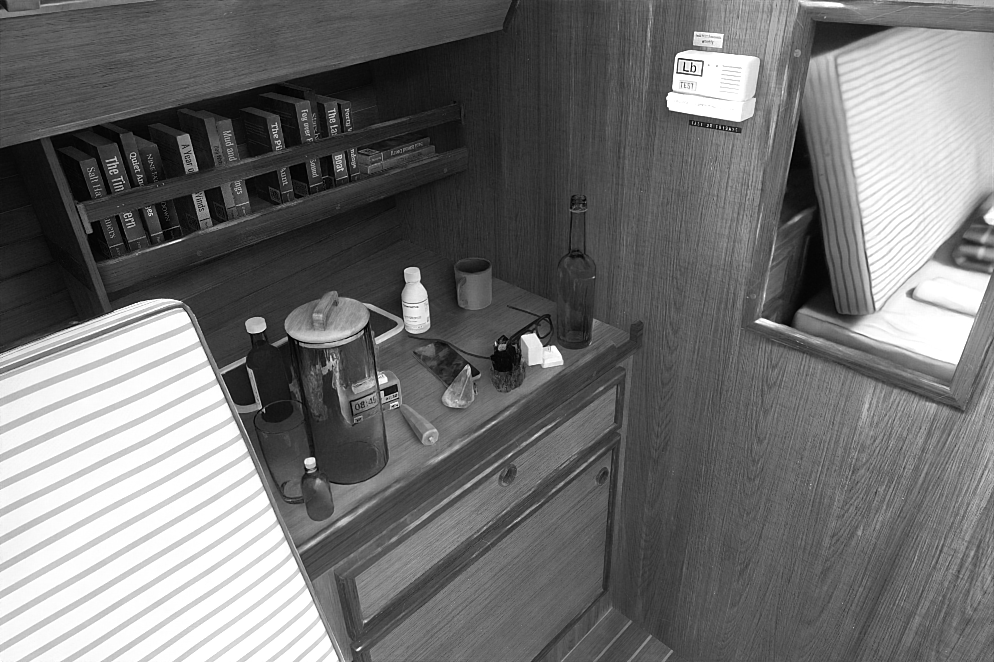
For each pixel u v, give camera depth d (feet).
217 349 4.676
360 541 3.244
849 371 3.680
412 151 5.011
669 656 5.684
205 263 4.773
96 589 2.119
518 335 4.525
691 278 4.159
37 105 2.383
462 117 4.961
